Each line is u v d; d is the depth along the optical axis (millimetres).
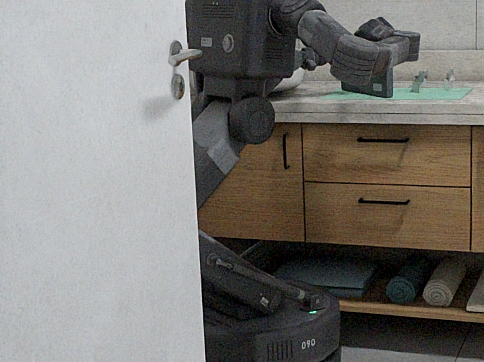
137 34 1807
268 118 2700
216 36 2701
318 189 3051
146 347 1893
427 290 3092
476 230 2903
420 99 2925
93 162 1689
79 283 1666
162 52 1898
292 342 2688
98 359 1734
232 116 2678
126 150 1790
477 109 2801
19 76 1488
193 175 2045
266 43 2627
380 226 3006
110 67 1726
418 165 2922
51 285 1591
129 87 1789
